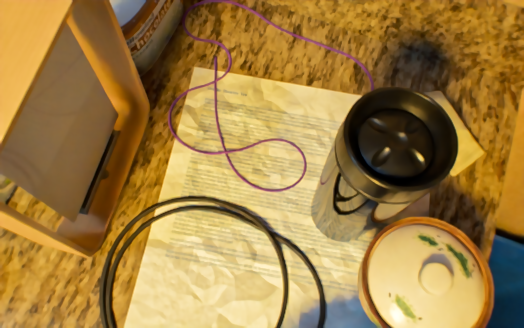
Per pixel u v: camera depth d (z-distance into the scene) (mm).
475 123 554
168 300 469
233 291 474
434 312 384
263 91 561
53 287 472
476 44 537
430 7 513
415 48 580
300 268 485
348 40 593
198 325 461
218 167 524
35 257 482
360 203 350
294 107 554
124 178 510
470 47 544
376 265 406
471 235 503
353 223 404
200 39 584
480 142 545
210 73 568
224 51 582
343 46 589
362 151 328
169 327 460
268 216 504
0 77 289
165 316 464
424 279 381
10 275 475
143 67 551
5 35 301
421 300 386
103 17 382
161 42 562
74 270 478
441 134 330
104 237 490
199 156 528
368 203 342
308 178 522
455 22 519
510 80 568
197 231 496
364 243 496
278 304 471
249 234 496
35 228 340
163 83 562
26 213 499
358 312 470
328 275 483
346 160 321
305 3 582
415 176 326
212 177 519
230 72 571
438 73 578
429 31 546
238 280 478
